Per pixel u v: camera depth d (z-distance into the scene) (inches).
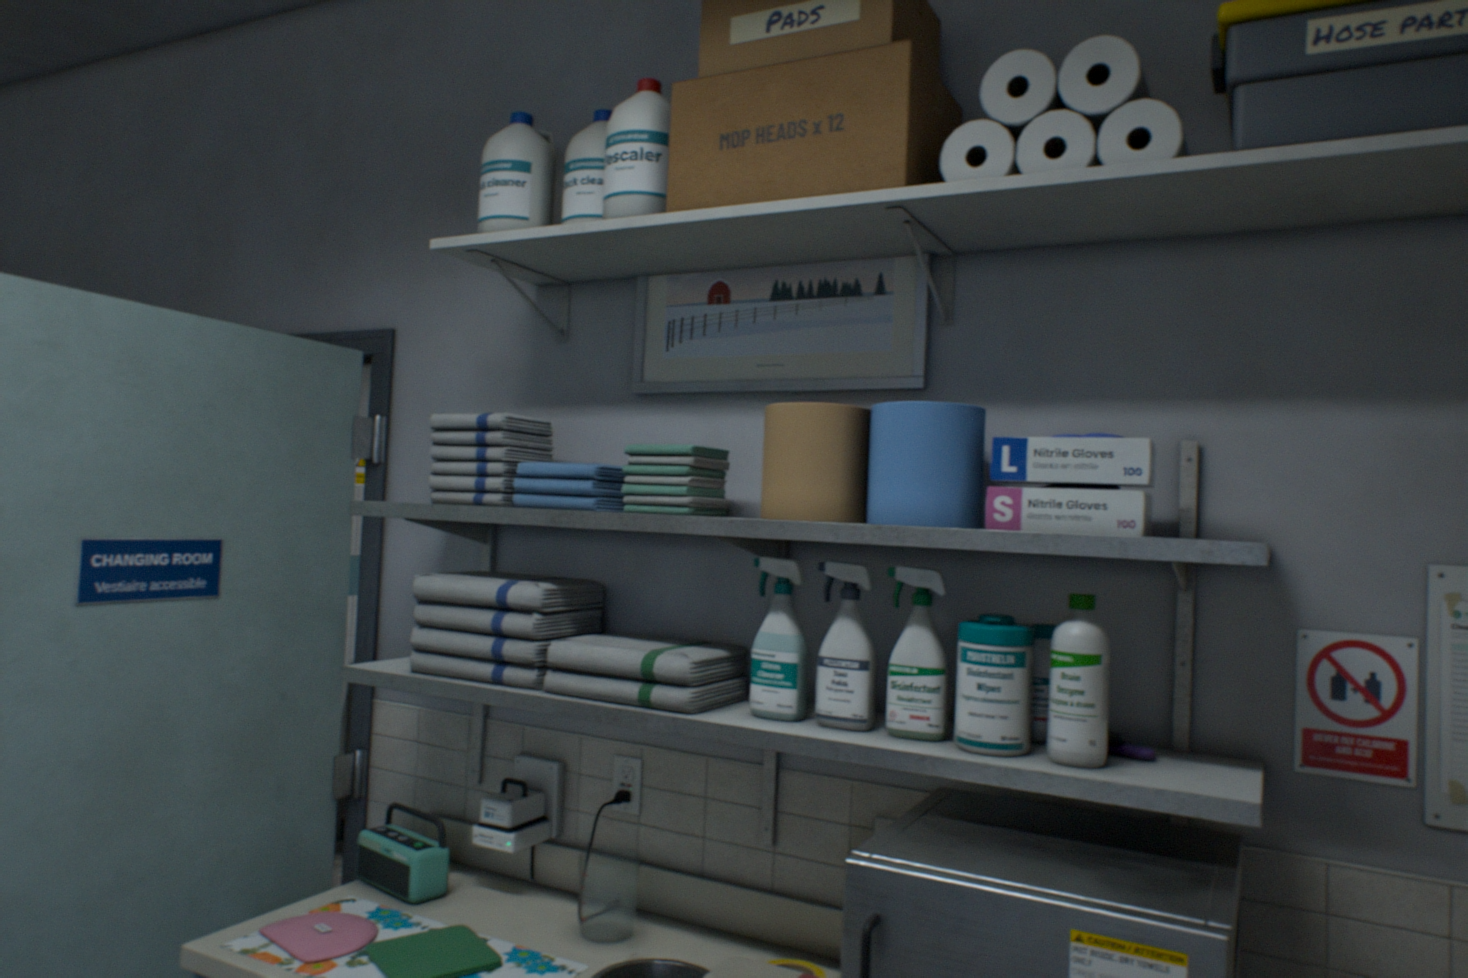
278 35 111.24
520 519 77.08
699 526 70.04
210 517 84.25
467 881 88.14
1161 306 68.74
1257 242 66.27
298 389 91.89
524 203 81.32
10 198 133.56
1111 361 70.03
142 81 121.96
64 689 74.01
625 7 90.28
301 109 108.90
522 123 83.46
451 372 97.22
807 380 79.49
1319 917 62.58
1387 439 62.41
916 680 65.91
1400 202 59.48
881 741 65.25
